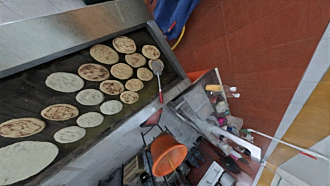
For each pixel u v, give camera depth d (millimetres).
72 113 298
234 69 623
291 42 361
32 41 212
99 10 259
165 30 665
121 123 416
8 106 235
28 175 286
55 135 291
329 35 296
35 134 274
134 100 406
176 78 527
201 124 836
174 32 660
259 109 776
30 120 253
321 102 454
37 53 220
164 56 447
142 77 395
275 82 519
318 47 329
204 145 2758
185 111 647
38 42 216
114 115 388
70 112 295
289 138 823
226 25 454
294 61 398
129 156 1488
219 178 1735
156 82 460
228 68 648
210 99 807
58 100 282
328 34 296
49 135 292
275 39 382
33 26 207
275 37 378
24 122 248
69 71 279
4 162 252
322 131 570
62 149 320
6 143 248
